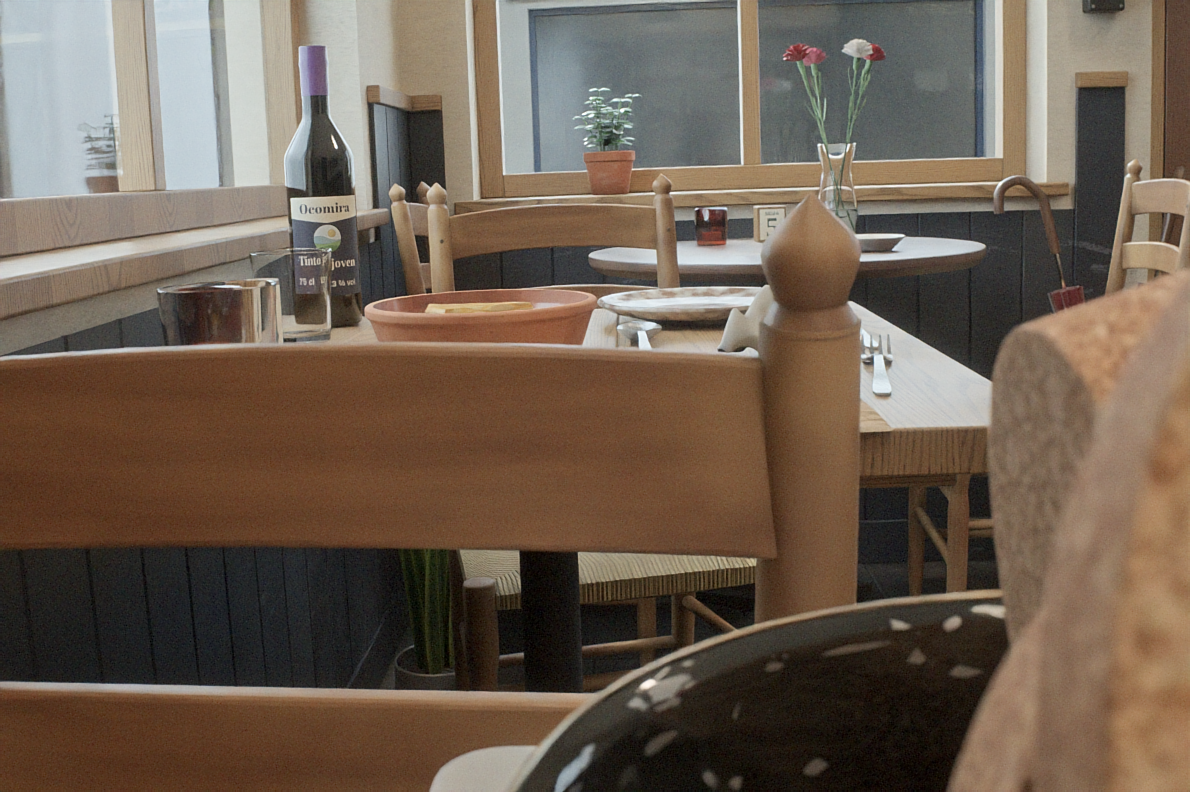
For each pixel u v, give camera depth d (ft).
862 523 9.104
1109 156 8.578
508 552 4.943
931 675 0.791
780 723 0.755
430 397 1.183
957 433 2.358
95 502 1.237
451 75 8.868
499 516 1.199
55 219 4.118
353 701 1.293
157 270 3.808
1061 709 0.246
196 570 4.288
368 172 7.669
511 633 8.067
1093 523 0.245
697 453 1.201
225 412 1.199
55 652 3.183
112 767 1.347
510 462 1.192
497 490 1.196
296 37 7.354
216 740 1.316
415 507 1.199
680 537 1.212
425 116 8.888
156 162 5.103
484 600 4.549
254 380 1.191
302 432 1.195
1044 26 8.555
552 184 9.377
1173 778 0.201
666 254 5.876
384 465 1.193
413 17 8.822
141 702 1.325
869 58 7.724
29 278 2.959
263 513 1.210
